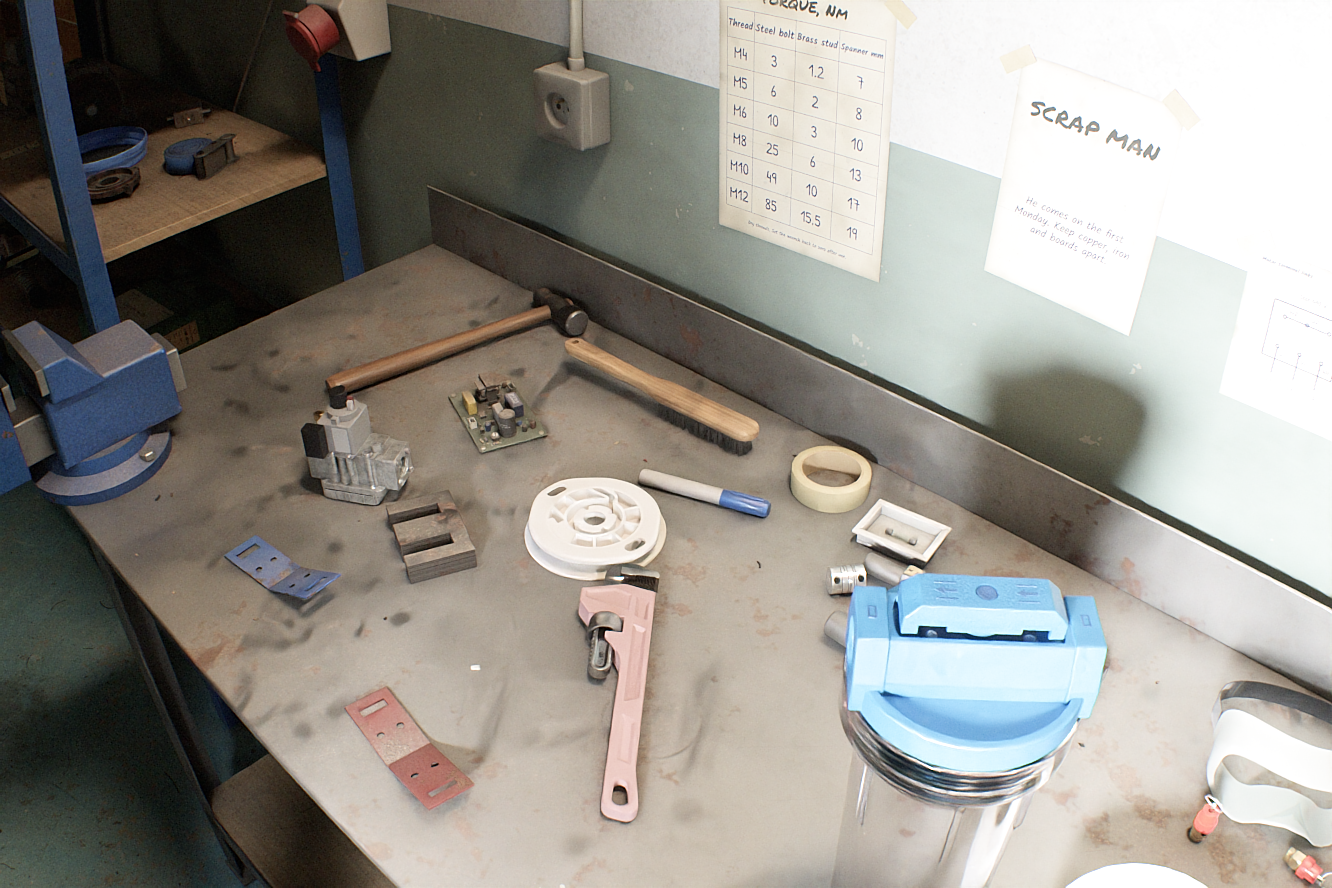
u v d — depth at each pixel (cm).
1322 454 84.3
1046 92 88.8
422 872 77.6
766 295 122.7
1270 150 77.0
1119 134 85.8
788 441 120.5
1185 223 85.1
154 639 145.6
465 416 123.5
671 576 103.5
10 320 210.2
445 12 140.0
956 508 111.4
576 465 117.0
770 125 111.5
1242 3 73.2
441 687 92.2
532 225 146.8
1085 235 92.3
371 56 149.9
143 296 198.2
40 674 206.1
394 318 142.0
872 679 54.7
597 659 92.4
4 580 228.1
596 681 93.0
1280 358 83.7
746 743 87.7
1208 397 90.3
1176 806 81.1
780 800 83.2
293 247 200.7
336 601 100.3
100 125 179.5
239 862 173.7
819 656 95.3
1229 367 87.5
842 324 116.8
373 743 86.9
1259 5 72.3
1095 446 100.9
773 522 109.7
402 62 151.5
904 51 96.9
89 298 145.5
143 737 195.0
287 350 135.9
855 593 56.8
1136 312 92.0
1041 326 99.7
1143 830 79.5
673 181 125.0
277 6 169.3
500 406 122.2
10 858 169.7
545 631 97.7
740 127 114.4
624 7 118.1
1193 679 92.0
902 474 115.3
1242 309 84.5
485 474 115.7
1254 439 88.6
